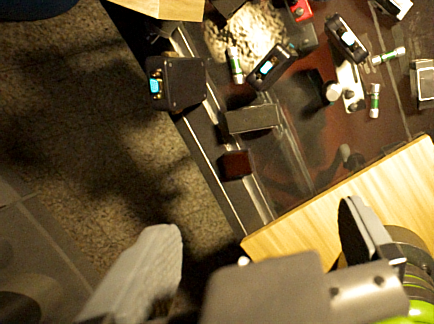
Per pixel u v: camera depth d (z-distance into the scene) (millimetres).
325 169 970
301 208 441
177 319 84
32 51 1201
